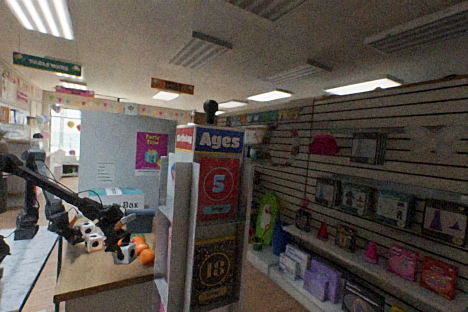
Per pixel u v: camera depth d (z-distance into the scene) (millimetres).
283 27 2645
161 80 4370
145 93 7199
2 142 4108
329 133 2662
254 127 3716
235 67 4149
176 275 614
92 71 5124
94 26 2984
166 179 736
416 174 1939
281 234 2948
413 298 1924
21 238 1422
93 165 2016
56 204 1223
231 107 8206
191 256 590
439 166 1806
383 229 2130
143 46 3505
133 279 1071
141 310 1113
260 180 3744
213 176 632
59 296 934
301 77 4190
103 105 8904
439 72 3678
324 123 2726
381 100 2185
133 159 2175
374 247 1997
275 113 3296
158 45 3425
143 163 2222
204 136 617
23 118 5442
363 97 2334
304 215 2651
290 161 2984
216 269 647
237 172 669
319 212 2740
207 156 628
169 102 8600
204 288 633
